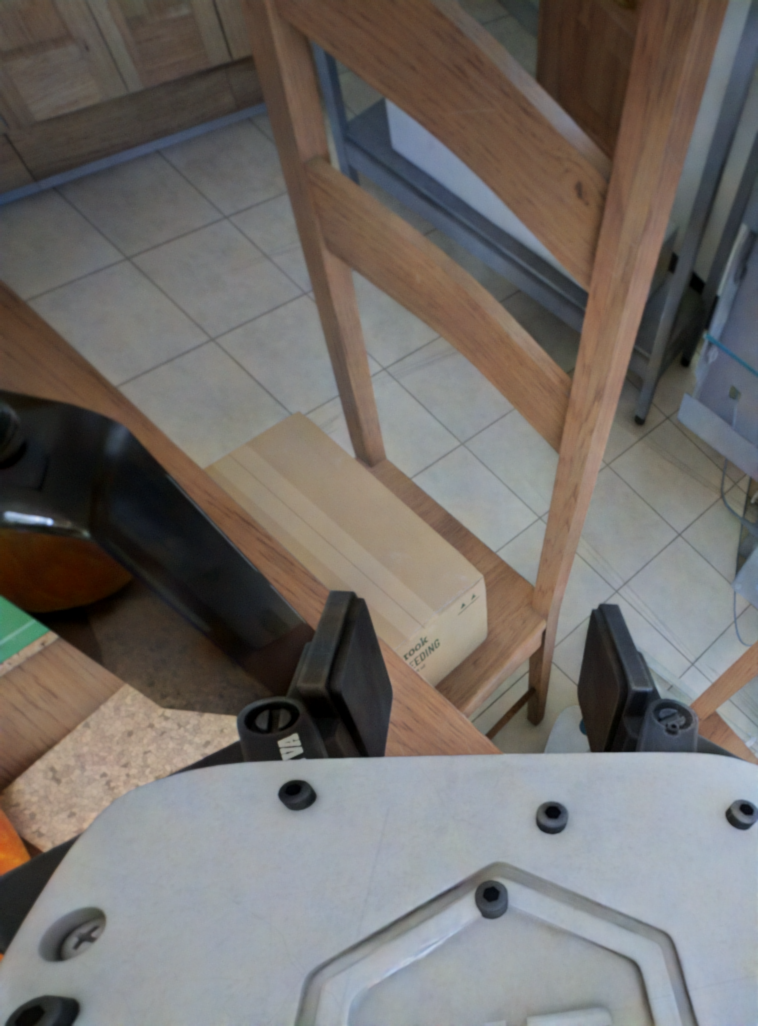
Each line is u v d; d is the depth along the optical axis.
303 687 0.073
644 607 1.171
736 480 1.307
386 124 1.098
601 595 1.153
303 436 0.457
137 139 1.106
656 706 0.087
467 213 1.097
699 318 1.202
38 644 0.217
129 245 1.075
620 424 1.262
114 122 1.067
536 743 1.049
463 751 0.251
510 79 0.259
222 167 1.163
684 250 0.929
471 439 1.161
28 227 1.035
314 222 0.385
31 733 0.213
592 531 1.182
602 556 1.174
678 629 1.179
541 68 1.168
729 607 1.223
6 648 0.212
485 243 1.107
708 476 1.290
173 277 1.082
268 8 0.295
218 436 1.033
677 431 1.297
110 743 0.215
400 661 0.253
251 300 1.111
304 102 0.335
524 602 0.602
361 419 0.538
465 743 0.252
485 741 0.254
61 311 1.015
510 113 0.270
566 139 0.259
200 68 1.071
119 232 1.076
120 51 0.983
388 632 0.438
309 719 0.072
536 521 1.155
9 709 0.213
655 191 0.250
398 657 0.253
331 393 1.108
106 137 1.073
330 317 0.450
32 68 0.926
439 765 0.051
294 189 0.375
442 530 0.597
